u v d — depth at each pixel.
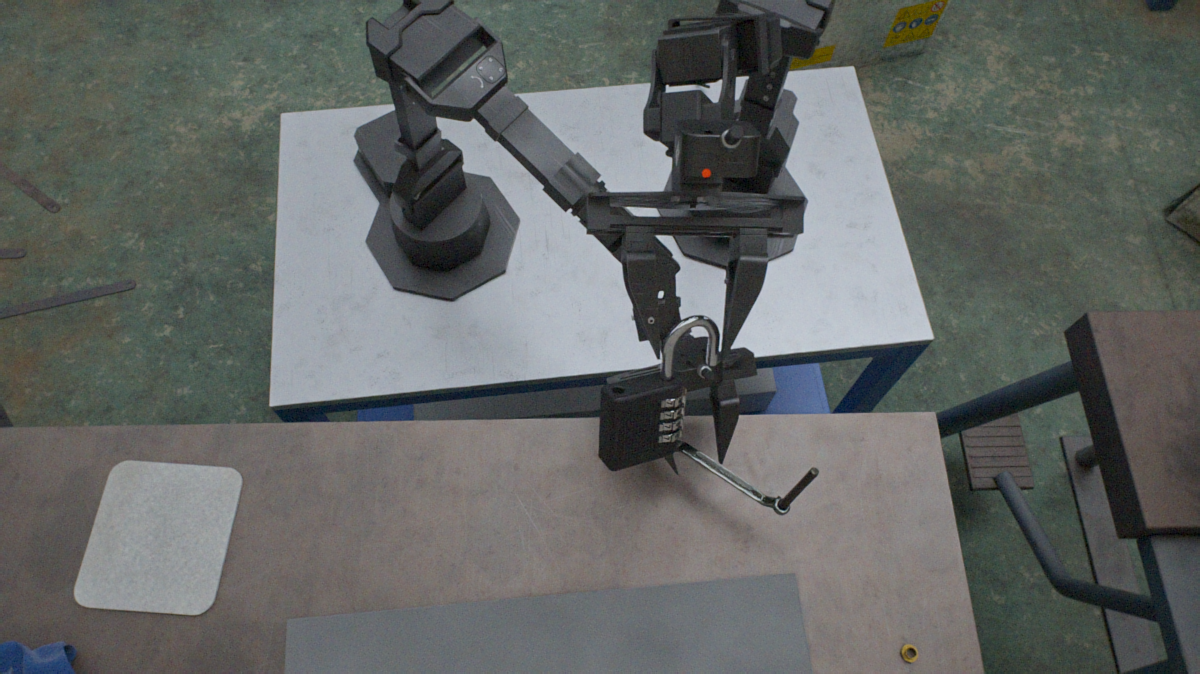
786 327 1.229
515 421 1.017
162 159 2.175
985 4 2.418
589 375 1.200
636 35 2.357
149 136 2.203
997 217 2.137
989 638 1.737
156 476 0.982
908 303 1.247
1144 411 1.021
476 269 1.250
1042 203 2.155
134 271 2.047
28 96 2.249
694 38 0.621
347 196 1.308
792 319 1.234
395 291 1.244
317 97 2.259
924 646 0.922
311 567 0.947
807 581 0.947
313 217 1.292
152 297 2.020
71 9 2.369
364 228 1.286
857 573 0.951
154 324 1.992
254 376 1.944
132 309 2.007
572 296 1.245
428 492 0.982
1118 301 2.047
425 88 0.867
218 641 0.915
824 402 1.716
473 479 0.988
